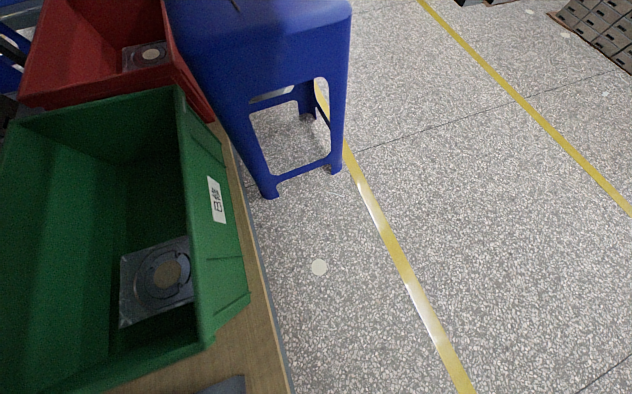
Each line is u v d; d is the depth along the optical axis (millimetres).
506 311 520
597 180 678
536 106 807
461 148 719
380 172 673
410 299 525
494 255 575
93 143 375
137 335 331
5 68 546
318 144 712
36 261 272
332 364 468
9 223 257
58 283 287
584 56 940
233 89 259
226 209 383
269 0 245
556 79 872
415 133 741
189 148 299
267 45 231
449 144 725
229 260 324
